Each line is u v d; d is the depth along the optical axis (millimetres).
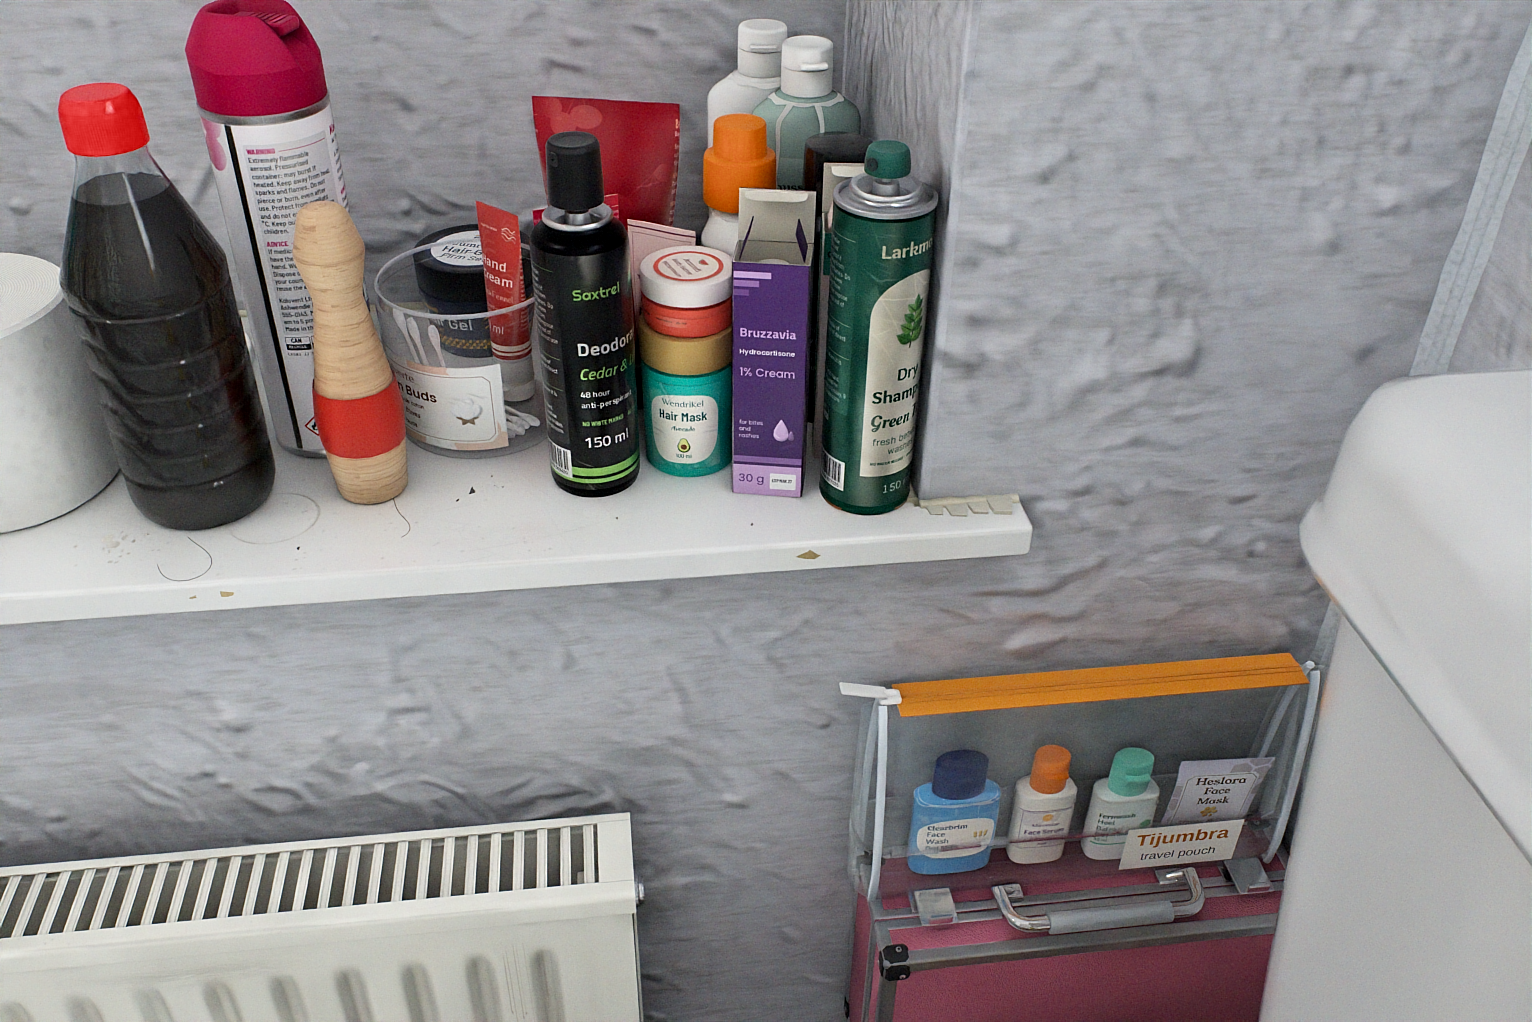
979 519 647
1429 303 628
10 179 749
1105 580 705
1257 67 549
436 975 693
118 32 710
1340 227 597
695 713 722
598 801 752
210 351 585
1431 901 369
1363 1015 415
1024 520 647
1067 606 711
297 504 650
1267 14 536
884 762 712
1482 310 609
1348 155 577
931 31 571
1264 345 630
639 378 716
